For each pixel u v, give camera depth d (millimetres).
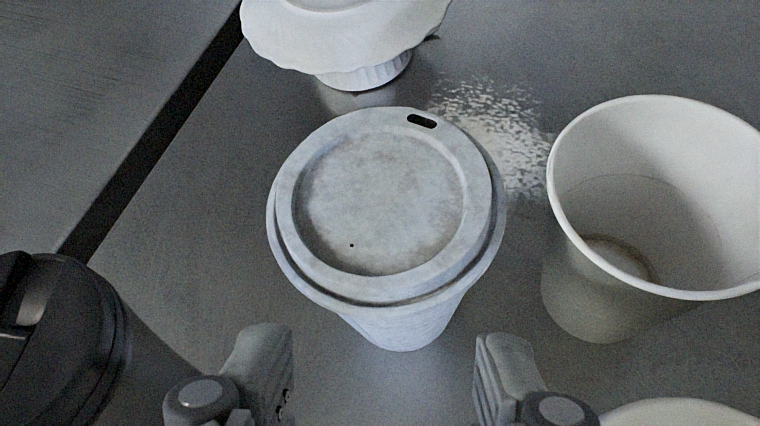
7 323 157
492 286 293
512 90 364
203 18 440
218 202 342
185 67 412
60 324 150
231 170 354
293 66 321
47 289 161
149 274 320
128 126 385
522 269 296
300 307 299
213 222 335
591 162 239
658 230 262
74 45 440
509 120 351
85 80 416
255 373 114
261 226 329
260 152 360
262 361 118
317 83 387
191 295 310
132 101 398
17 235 346
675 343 267
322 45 315
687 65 359
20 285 163
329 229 189
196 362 289
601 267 178
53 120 397
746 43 363
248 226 330
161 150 407
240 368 115
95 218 362
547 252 239
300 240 183
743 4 382
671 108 213
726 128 206
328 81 380
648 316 207
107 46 435
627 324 224
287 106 379
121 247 332
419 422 261
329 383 275
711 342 265
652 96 211
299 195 198
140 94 401
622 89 354
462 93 367
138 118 389
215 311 303
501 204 191
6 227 350
